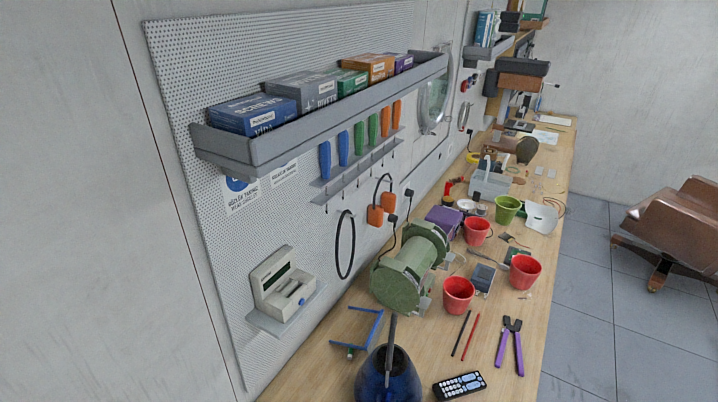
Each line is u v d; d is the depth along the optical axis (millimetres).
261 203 734
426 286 1241
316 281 885
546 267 1406
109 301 518
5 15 344
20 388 447
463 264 1414
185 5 494
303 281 822
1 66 352
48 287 443
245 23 576
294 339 1049
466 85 1844
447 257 1279
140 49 459
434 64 1005
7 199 384
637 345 2114
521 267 1342
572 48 3112
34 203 406
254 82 628
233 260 709
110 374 552
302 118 558
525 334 1136
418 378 894
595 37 2997
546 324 1171
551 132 2958
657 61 2866
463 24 1630
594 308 2351
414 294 1074
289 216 834
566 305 2370
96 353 522
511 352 1080
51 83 390
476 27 1671
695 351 2085
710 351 2087
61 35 386
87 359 513
